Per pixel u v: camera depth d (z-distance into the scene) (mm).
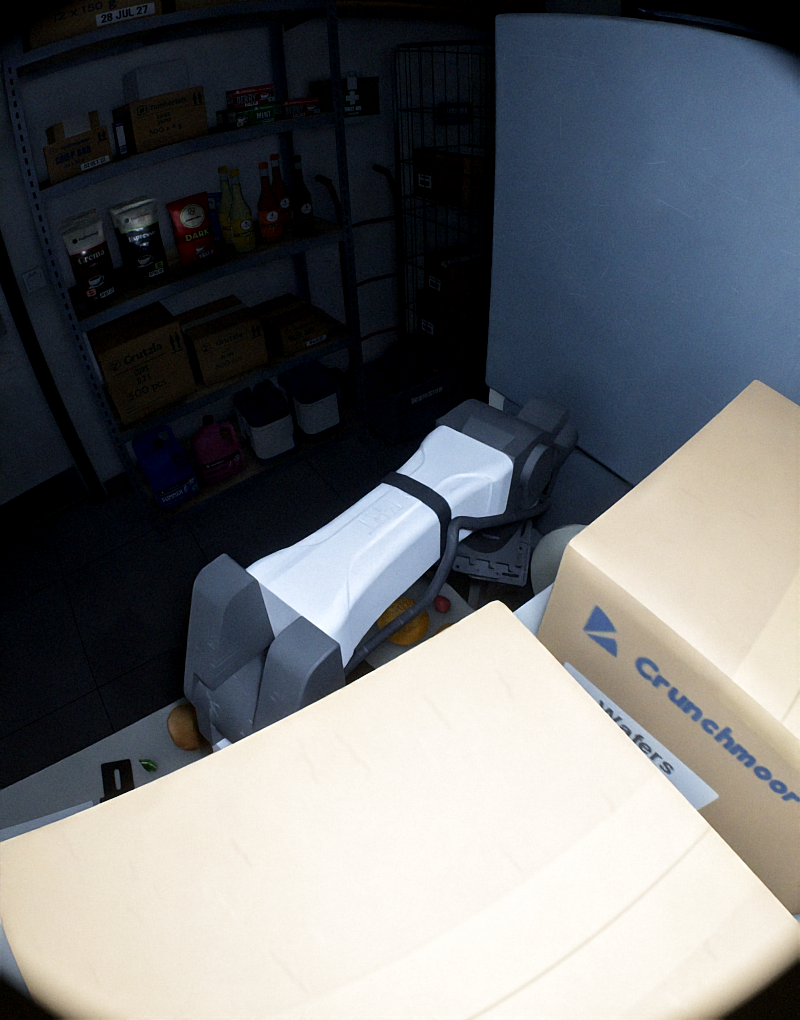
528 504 414
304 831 118
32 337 1698
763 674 137
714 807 167
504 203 447
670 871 101
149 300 1527
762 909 86
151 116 1195
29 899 95
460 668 150
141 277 1526
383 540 310
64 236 1292
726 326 327
